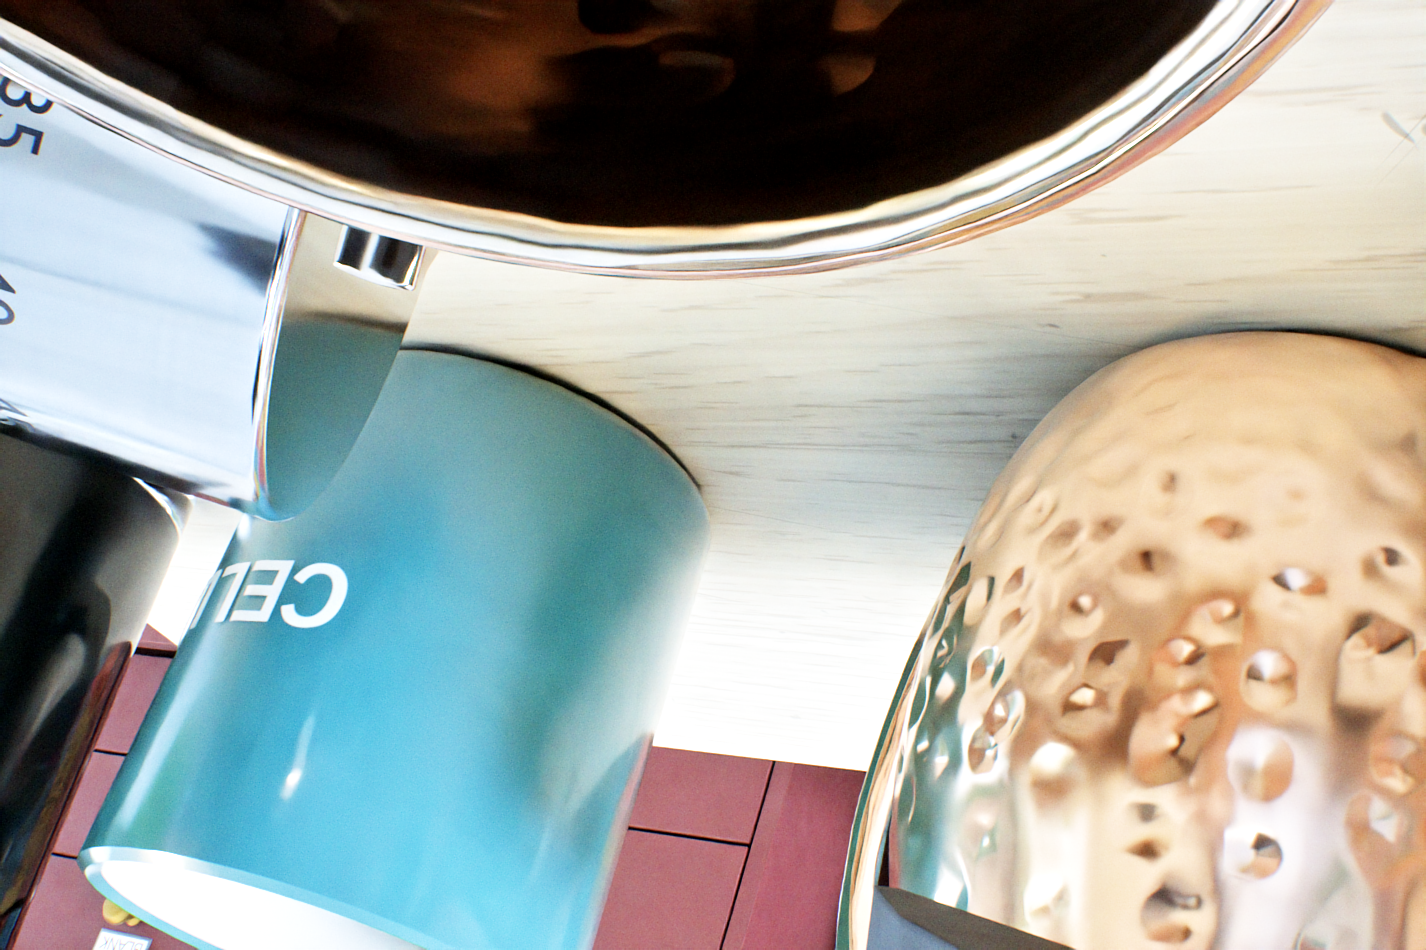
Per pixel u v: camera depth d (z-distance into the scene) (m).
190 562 0.436
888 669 0.372
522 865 0.276
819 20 0.101
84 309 0.184
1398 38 0.191
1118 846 0.202
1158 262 0.234
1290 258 0.226
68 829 1.850
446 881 0.267
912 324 0.262
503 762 0.277
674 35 0.106
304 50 0.102
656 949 1.507
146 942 1.729
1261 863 0.196
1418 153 0.205
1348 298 0.230
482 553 0.287
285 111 0.099
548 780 0.282
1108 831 0.203
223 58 0.100
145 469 0.201
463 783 0.273
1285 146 0.210
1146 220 0.228
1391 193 0.211
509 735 0.279
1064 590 0.220
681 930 1.507
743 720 0.421
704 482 0.324
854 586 0.343
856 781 1.658
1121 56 0.076
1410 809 0.197
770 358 0.282
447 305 0.296
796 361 0.280
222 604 0.293
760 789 1.547
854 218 0.087
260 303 0.181
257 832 0.264
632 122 0.100
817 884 1.594
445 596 0.283
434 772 0.272
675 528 0.312
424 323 0.303
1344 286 0.228
